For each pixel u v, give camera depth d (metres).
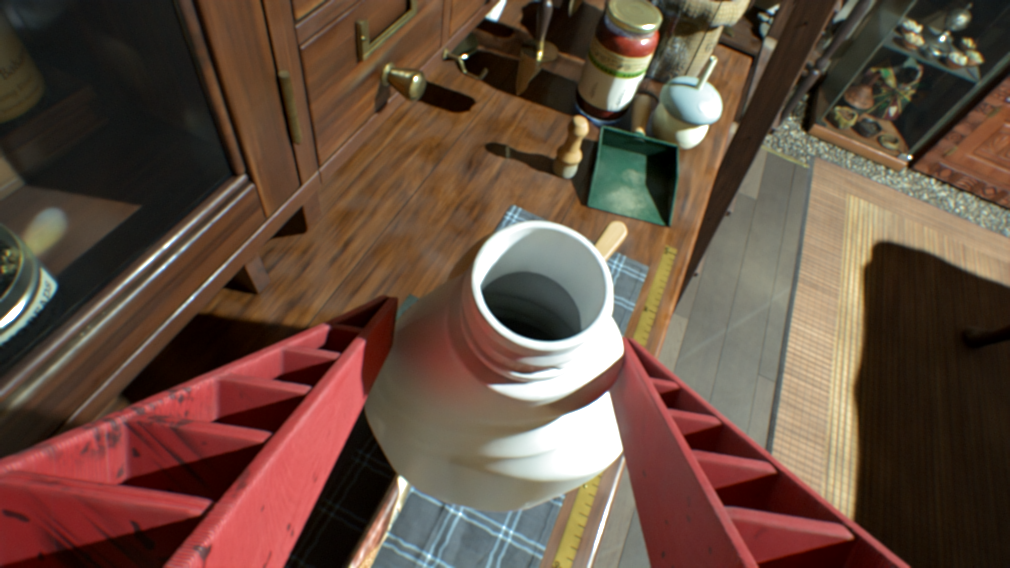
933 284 2.068
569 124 0.690
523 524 0.491
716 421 0.092
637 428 0.101
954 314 2.000
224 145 0.304
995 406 1.798
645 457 0.094
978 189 2.404
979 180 2.375
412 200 0.678
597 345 0.109
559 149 0.726
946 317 1.984
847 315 1.904
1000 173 2.325
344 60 0.364
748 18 2.417
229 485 0.066
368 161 0.701
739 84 0.954
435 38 0.481
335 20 0.338
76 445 0.058
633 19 0.706
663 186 0.770
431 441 0.138
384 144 0.723
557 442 0.139
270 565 0.067
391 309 0.119
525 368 0.099
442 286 0.125
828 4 0.914
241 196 0.327
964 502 1.583
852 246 2.106
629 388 0.111
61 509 0.051
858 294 1.970
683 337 1.738
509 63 0.870
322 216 0.640
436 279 0.620
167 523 0.052
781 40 0.983
